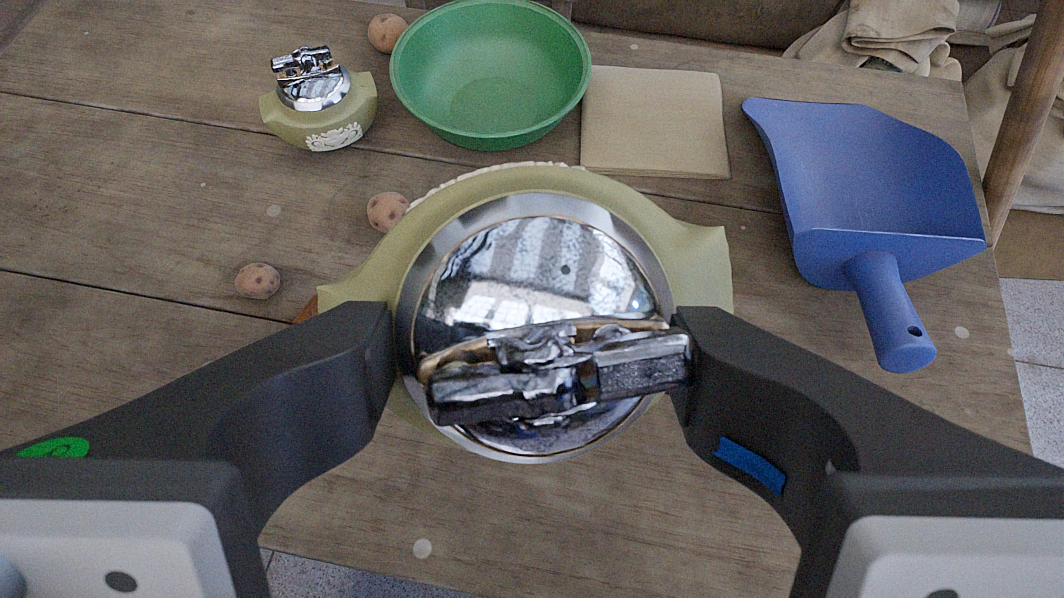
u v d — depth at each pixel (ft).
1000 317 1.507
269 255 1.593
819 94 1.867
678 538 1.266
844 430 0.270
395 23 1.865
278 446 0.323
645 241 0.415
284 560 3.664
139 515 0.176
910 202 1.551
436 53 1.828
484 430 0.406
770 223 1.641
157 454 0.249
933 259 1.392
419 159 1.747
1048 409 4.107
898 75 1.905
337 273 1.567
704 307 0.404
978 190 1.693
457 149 1.763
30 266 1.577
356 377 0.351
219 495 0.188
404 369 0.413
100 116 1.824
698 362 0.352
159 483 0.188
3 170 1.726
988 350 1.466
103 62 1.933
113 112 1.831
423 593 3.579
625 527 1.276
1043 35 1.291
